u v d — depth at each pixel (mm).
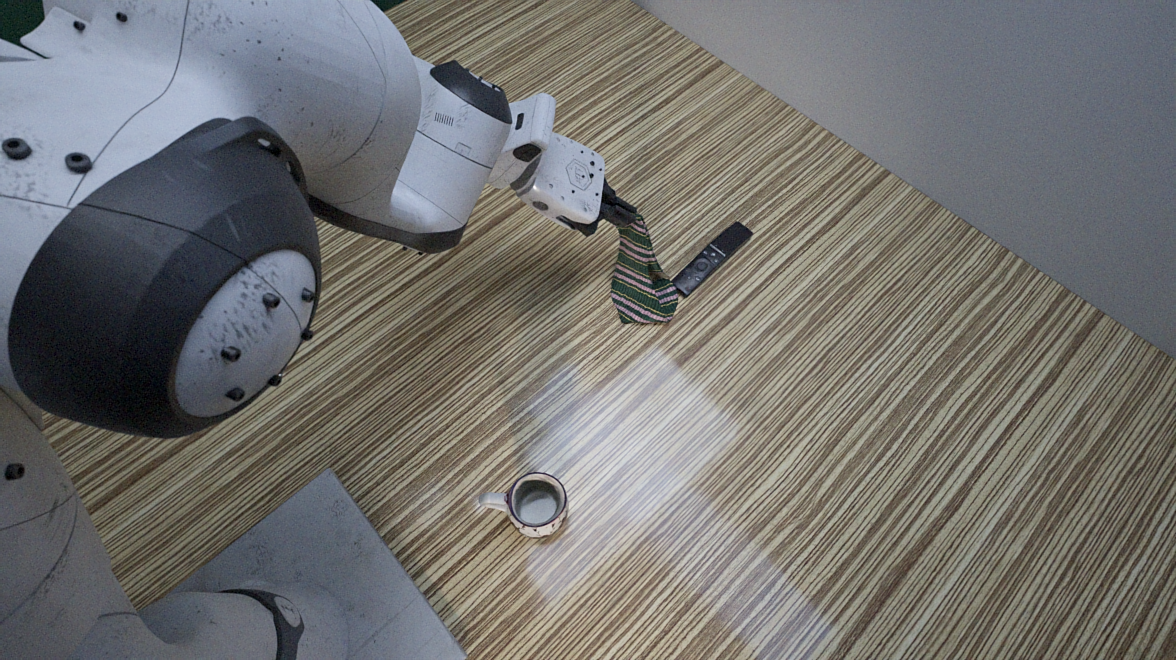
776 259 902
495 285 882
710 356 828
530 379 812
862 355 828
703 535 719
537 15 1167
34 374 164
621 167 987
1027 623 674
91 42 202
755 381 811
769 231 926
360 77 279
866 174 979
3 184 160
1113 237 785
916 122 893
